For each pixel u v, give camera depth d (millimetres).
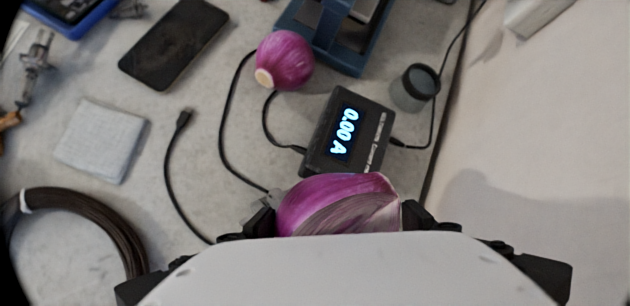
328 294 58
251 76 355
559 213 187
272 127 340
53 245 239
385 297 56
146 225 270
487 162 295
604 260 142
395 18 460
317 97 371
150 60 317
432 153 426
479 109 360
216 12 362
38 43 261
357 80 397
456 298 54
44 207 236
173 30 337
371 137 319
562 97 233
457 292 57
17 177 246
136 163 286
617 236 141
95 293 238
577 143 199
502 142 286
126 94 306
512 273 66
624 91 174
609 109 182
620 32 193
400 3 476
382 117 332
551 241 183
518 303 52
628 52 180
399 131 388
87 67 303
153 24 343
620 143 164
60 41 303
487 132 320
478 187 289
